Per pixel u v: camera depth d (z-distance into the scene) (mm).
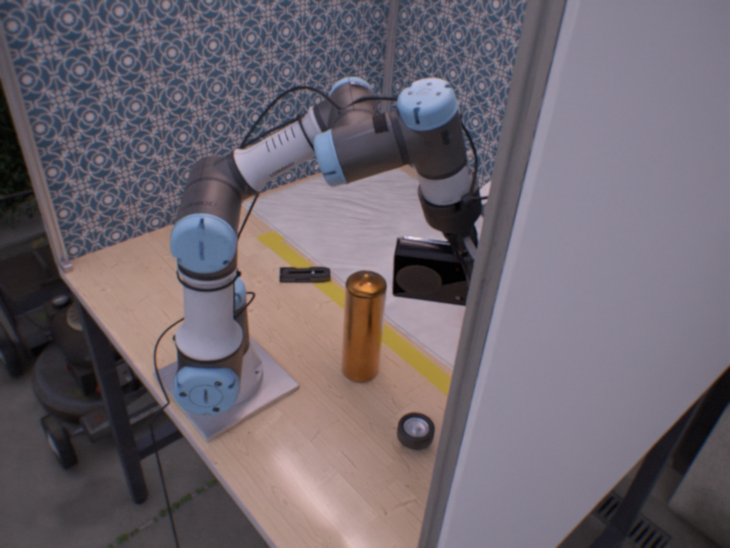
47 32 1104
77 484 1867
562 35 272
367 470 980
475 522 547
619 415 741
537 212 332
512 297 364
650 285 552
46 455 1939
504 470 529
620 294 505
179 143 1388
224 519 1808
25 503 1809
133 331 1191
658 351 712
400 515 922
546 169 315
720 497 1780
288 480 957
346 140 682
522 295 372
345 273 1374
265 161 798
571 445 650
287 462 982
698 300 722
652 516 1905
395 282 908
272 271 1365
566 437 619
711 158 490
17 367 2104
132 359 1134
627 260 474
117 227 1387
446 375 1151
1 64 1063
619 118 343
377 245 1467
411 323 1258
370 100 761
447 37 1519
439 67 1573
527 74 295
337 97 770
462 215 758
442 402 1100
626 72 321
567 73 283
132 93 1261
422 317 1274
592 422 663
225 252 734
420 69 1624
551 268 382
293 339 1201
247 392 1053
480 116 1532
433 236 1512
